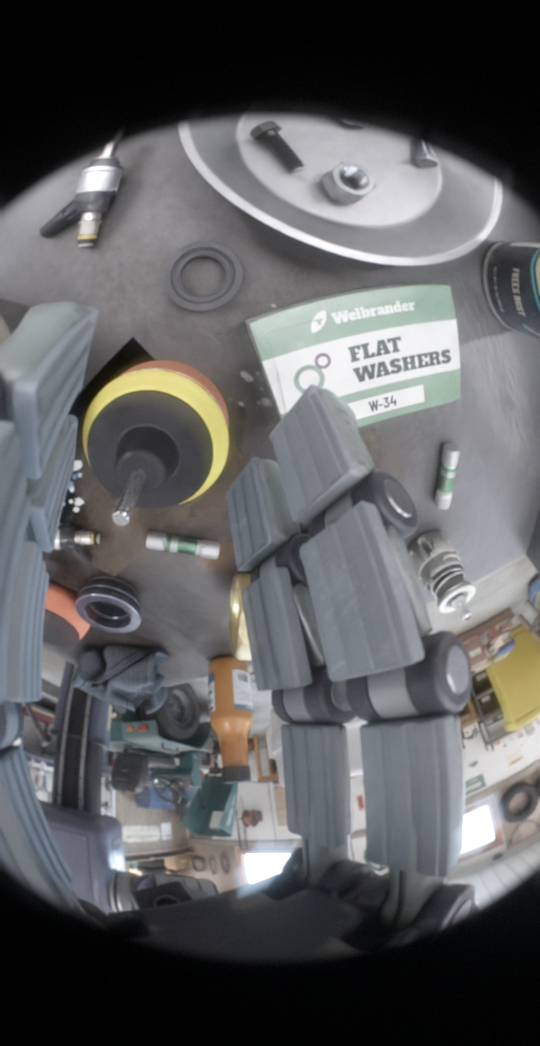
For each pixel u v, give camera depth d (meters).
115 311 0.109
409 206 0.071
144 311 0.113
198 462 0.134
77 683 0.304
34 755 2.193
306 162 0.057
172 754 2.259
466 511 0.236
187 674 0.391
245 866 3.329
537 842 1.525
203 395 0.122
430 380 0.115
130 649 0.311
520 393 0.157
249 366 0.143
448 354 0.106
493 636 2.483
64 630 0.238
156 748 2.041
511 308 0.098
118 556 0.223
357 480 0.056
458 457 0.179
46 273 0.082
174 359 0.134
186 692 2.386
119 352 0.125
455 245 0.071
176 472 0.136
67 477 0.064
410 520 0.054
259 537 0.076
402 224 0.080
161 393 0.110
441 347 0.104
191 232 0.088
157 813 3.826
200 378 0.130
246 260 0.103
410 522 0.054
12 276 0.074
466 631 2.705
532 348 0.131
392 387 0.117
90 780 0.496
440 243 0.074
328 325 0.097
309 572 0.058
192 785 2.162
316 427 0.060
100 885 0.214
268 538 0.073
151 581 0.248
